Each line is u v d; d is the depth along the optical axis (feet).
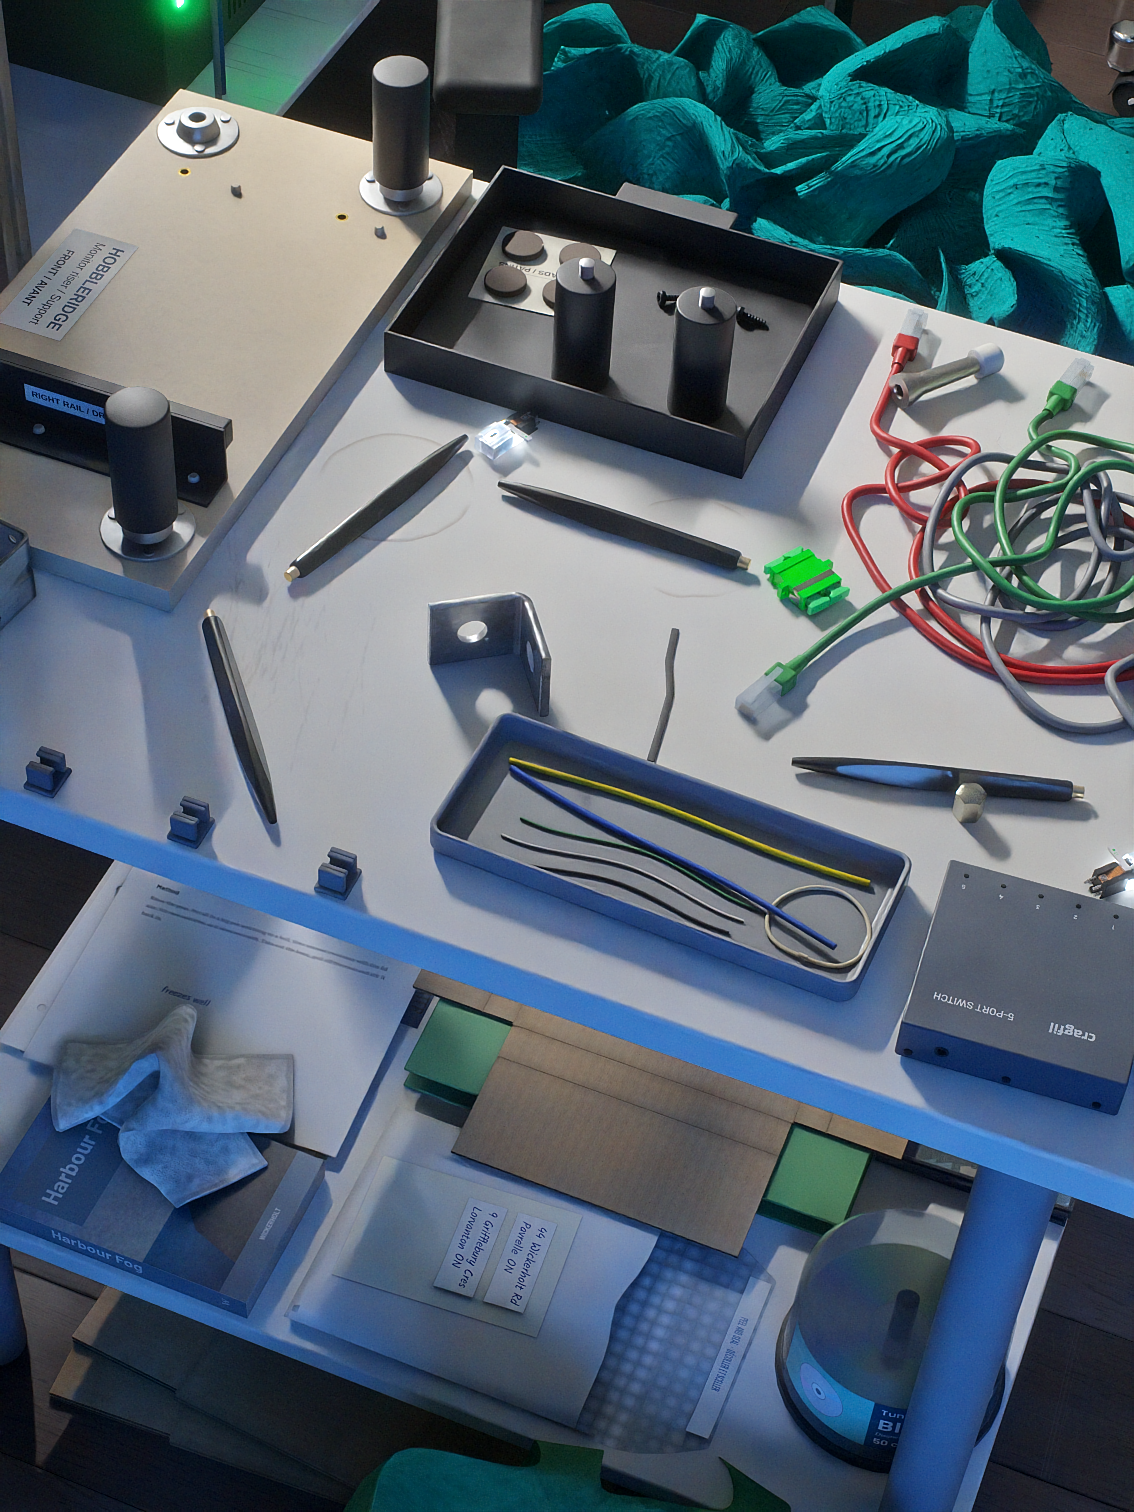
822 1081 3.923
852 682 4.437
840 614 4.540
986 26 6.426
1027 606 4.572
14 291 4.914
